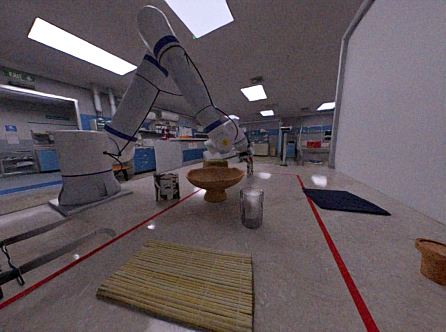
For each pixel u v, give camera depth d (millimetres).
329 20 1705
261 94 4312
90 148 501
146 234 339
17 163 4270
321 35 1947
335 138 1055
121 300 191
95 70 2732
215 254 264
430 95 399
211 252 267
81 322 173
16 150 4379
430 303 185
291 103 5448
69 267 251
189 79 555
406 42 487
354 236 316
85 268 249
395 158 509
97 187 524
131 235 336
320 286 210
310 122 7479
